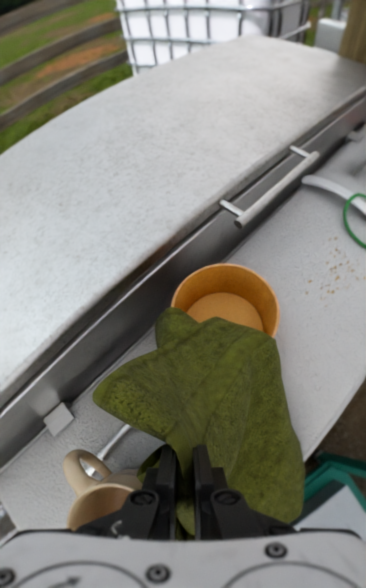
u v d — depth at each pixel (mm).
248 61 460
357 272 350
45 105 2727
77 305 250
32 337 242
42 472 292
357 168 412
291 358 316
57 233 294
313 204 411
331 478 760
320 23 547
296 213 406
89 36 1888
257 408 254
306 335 325
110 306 280
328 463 794
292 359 315
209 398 199
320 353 313
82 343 277
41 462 298
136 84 453
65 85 2113
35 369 245
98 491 241
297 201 417
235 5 984
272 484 231
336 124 393
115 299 283
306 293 348
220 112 365
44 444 308
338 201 408
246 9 973
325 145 422
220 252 389
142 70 1723
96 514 237
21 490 284
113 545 52
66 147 376
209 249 355
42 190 335
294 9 1146
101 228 287
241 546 50
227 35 1173
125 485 196
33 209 321
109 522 74
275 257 377
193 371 221
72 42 1839
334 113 360
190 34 1280
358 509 626
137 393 141
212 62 471
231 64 457
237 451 172
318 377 301
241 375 219
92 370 335
